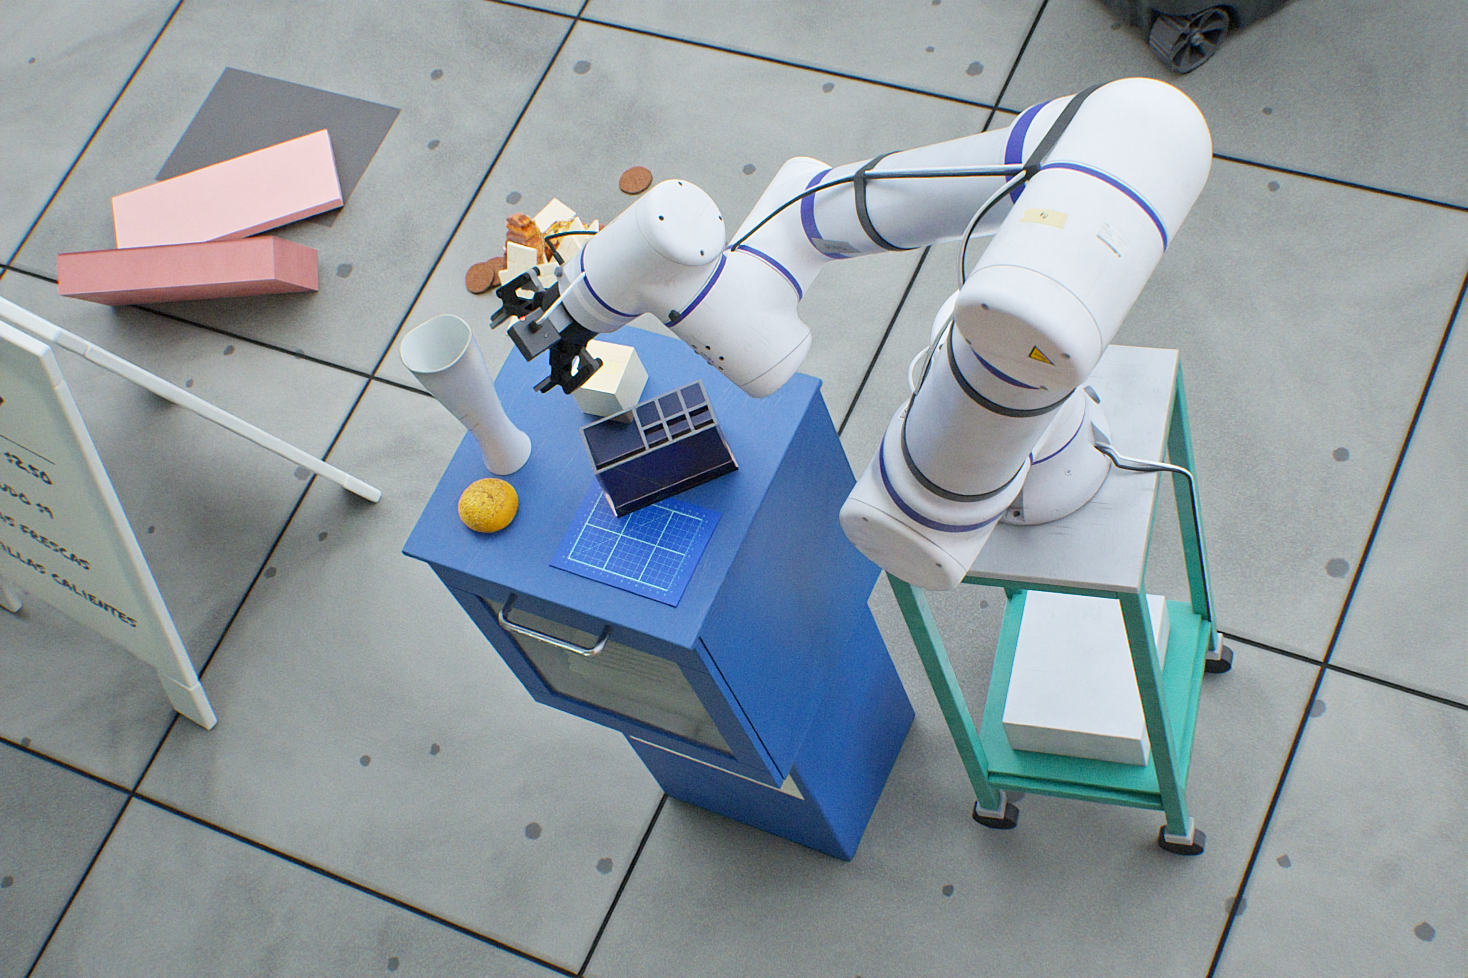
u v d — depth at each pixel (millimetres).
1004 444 2184
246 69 4701
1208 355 3828
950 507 2377
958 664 3662
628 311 2429
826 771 3321
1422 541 3573
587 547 2753
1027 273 1887
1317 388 3748
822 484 2919
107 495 3484
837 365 3997
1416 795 3380
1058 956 3392
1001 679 3391
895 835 3547
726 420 2798
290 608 4025
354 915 3704
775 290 2421
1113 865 3439
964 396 2118
